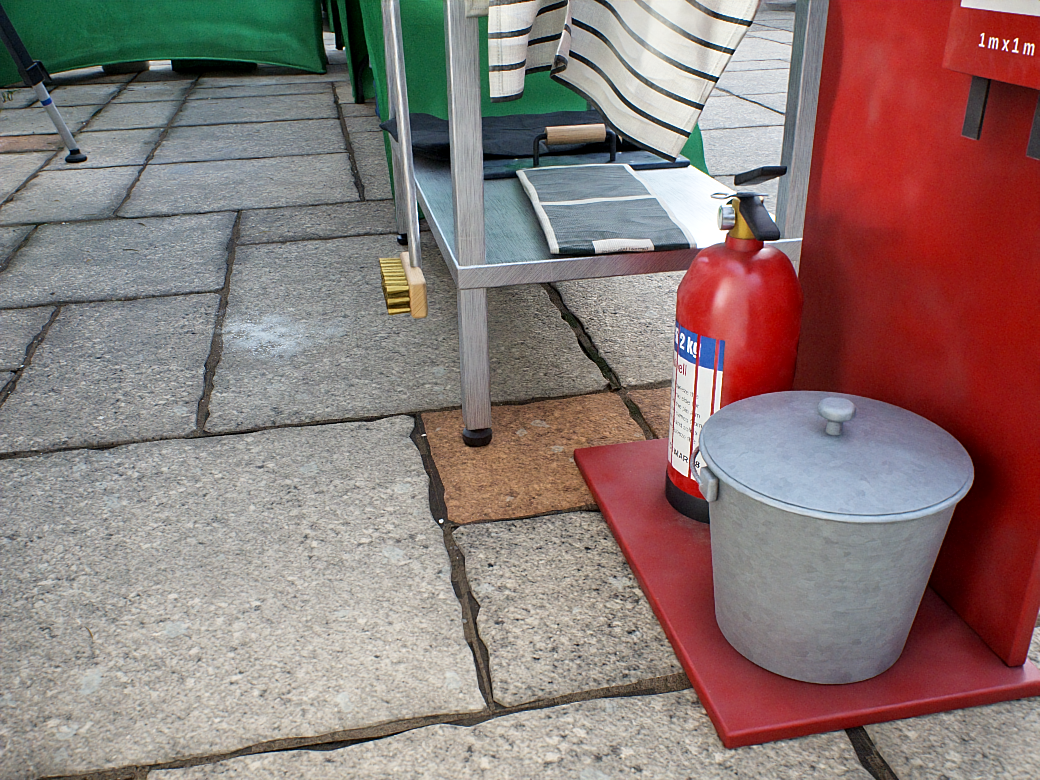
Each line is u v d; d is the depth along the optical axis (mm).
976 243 851
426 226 2240
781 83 4003
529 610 986
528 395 1433
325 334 1663
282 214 2355
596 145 1718
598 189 1430
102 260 2060
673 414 1082
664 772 797
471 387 1254
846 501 762
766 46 5120
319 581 1038
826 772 793
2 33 2670
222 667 921
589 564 1054
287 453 1291
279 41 4425
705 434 870
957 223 874
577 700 878
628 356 1552
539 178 1497
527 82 2140
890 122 959
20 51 2711
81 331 1699
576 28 1042
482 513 1152
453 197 1165
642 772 797
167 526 1140
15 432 1361
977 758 804
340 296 1831
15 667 927
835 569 784
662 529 1077
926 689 848
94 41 4289
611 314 1718
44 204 2489
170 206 2449
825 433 840
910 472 791
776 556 802
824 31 1148
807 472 792
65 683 906
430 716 865
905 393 982
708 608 953
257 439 1328
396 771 804
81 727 856
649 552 1039
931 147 899
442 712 865
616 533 1082
